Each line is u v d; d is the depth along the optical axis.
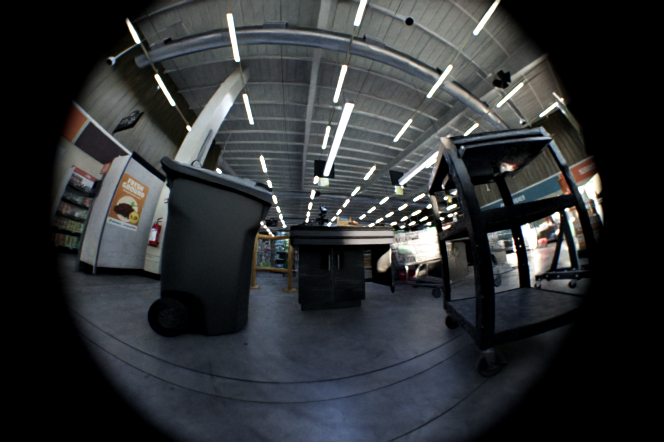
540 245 2.706
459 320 0.499
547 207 0.262
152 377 0.204
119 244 1.162
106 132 1.550
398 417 0.212
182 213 0.698
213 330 0.669
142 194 1.611
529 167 4.108
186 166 0.710
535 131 0.308
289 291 2.325
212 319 0.688
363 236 1.438
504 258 2.164
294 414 0.254
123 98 1.697
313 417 0.246
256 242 2.685
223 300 0.774
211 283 0.749
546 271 0.599
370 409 0.265
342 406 0.291
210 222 0.820
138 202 1.537
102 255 0.862
